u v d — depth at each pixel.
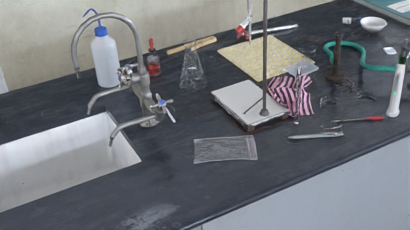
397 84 1.317
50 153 1.484
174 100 1.499
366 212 1.466
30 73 3.005
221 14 3.442
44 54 2.991
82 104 1.511
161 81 1.597
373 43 1.727
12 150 1.424
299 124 1.362
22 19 2.837
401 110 1.388
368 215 1.479
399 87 1.322
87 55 3.122
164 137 1.349
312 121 1.370
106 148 1.567
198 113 1.435
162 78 1.613
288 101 1.440
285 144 1.294
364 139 1.292
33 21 2.871
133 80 1.311
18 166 1.454
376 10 1.949
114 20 3.098
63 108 1.499
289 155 1.256
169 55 1.742
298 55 1.679
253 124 1.341
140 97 1.356
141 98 1.356
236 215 1.198
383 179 1.426
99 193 1.181
